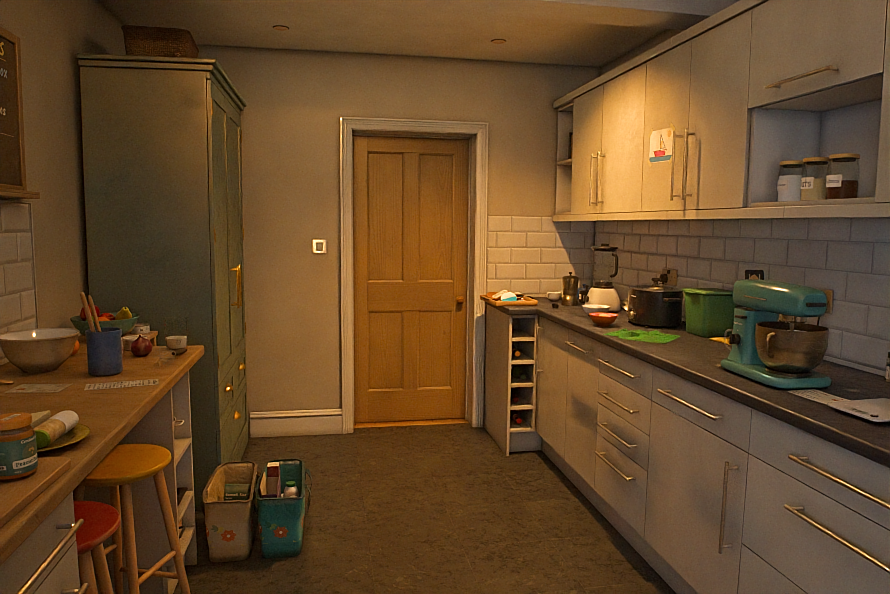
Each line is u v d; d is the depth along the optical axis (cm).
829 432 155.6
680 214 278.1
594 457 303.3
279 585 246.2
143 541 227.6
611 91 344.8
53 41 256.9
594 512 313.7
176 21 342.1
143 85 284.2
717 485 205.6
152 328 296.4
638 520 259.5
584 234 446.1
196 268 297.1
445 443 412.5
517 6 269.6
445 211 447.5
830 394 186.1
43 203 248.6
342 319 420.5
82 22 287.7
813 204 202.8
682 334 292.2
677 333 294.9
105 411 162.3
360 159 432.0
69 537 118.8
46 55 250.5
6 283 217.9
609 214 349.5
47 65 251.5
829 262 234.5
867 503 146.4
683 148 275.0
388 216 440.7
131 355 231.9
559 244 443.2
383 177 437.2
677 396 229.7
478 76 421.1
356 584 247.9
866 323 218.4
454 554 272.0
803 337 188.6
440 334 456.6
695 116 265.4
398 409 456.1
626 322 327.8
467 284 452.5
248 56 394.0
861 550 143.6
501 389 399.9
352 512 311.1
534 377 387.6
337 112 407.5
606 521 304.0
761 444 184.1
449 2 265.8
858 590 148.7
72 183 277.4
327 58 402.7
